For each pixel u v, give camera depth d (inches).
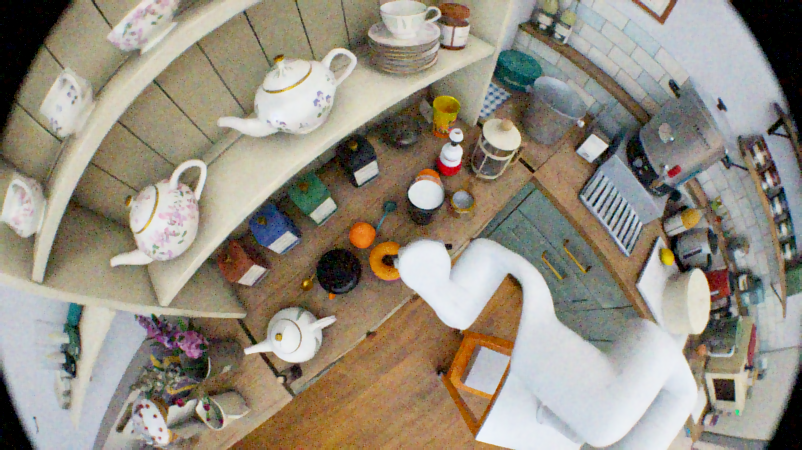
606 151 30.70
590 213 28.25
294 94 12.20
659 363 5.62
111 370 19.06
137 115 9.01
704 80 10.55
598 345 42.08
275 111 12.48
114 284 9.70
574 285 39.01
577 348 8.34
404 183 29.45
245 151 16.03
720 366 16.54
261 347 22.47
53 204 3.13
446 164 27.05
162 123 11.23
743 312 15.73
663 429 5.10
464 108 29.44
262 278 27.22
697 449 14.70
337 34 16.09
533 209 35.62
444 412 54.64
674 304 21.47
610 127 30.86
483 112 31.42
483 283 13.60
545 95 28.18
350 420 54.52
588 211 28.32
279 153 15.81
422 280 13.87
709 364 19.86
